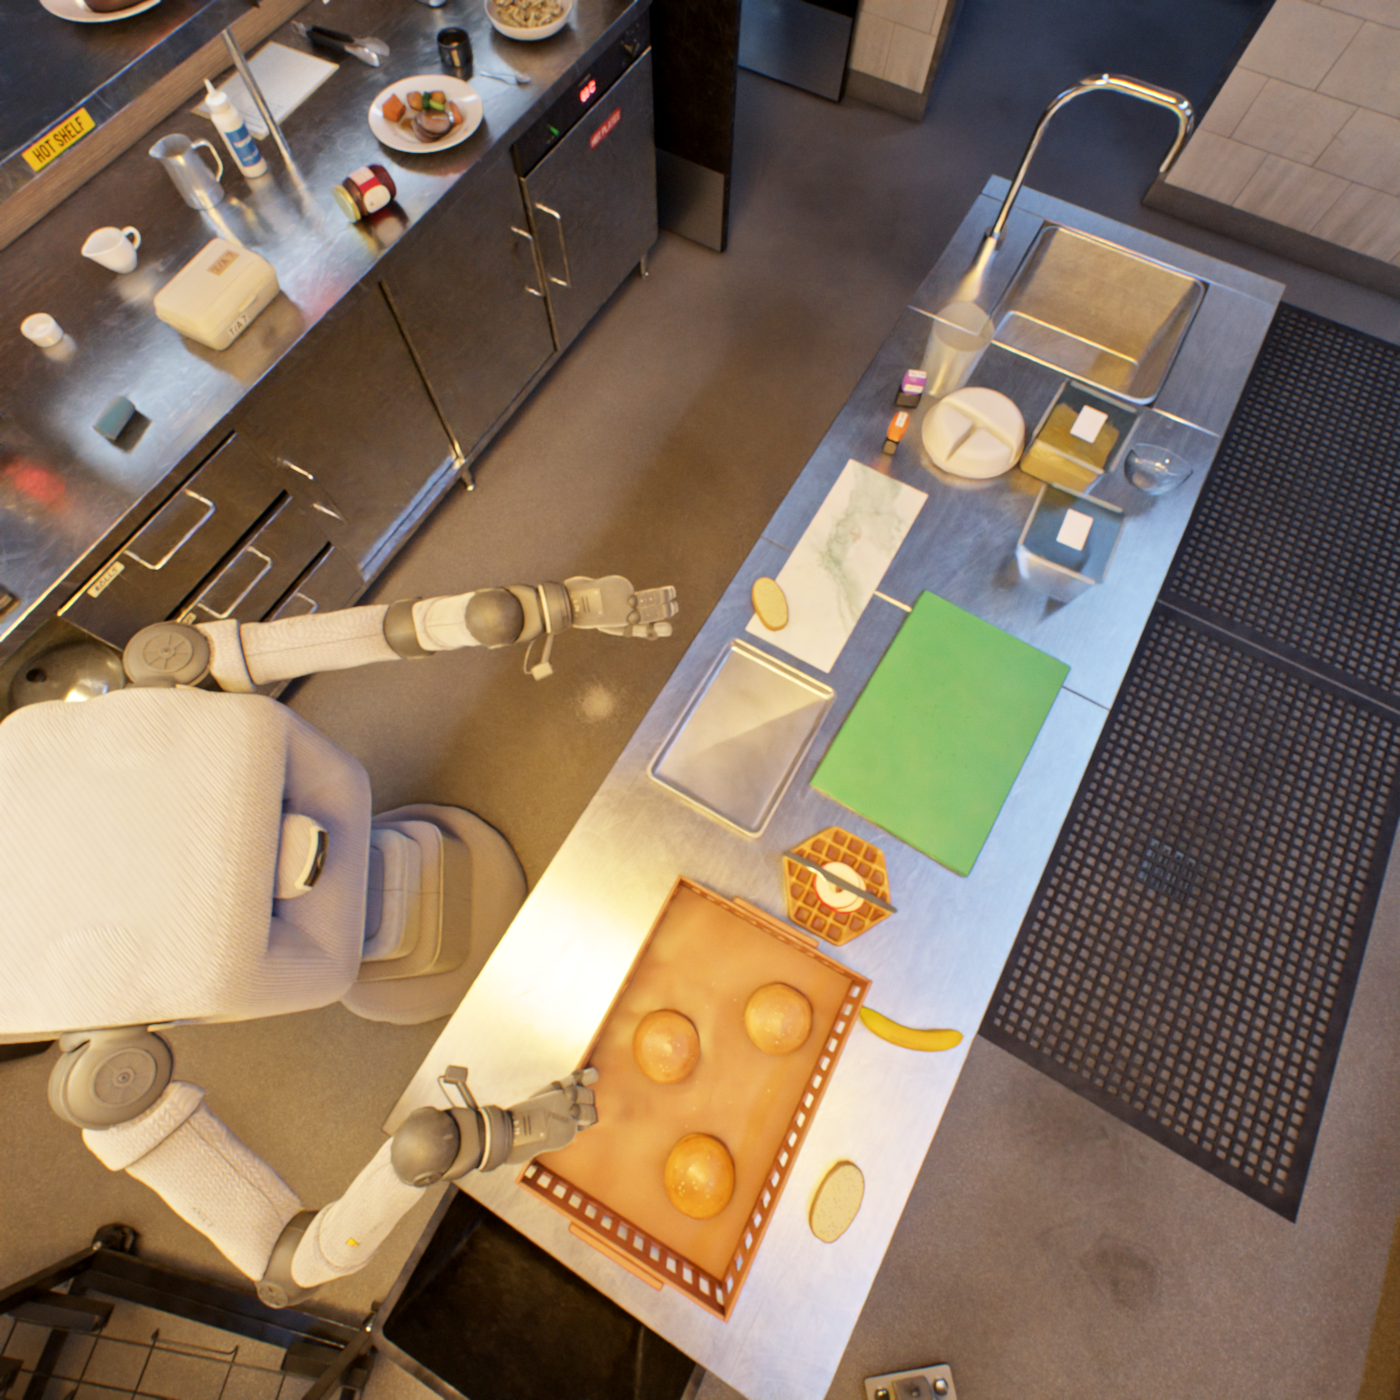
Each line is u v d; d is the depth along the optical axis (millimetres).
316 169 1775
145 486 1463
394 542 2263
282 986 936
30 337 1558
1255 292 1664
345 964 1136
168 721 911
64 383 1552
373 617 1062
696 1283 970
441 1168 767
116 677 1723
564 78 1908
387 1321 1247
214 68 1876
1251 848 2119
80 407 1530
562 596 868
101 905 835
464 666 2321
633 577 2430
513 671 2315
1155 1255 1789
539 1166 1056
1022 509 1467
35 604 1374
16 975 806
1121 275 1750
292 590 1975
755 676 1341
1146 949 2030
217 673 990
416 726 2253
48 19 1463
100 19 1421
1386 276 2805
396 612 1065
